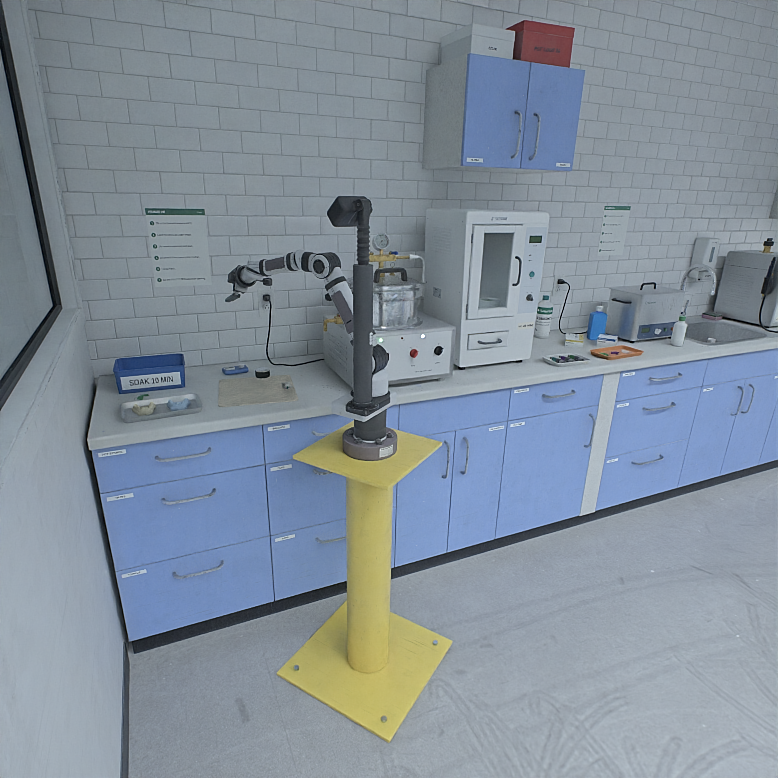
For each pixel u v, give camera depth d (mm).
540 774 1574
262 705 1767
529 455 2360
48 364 1270
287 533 1969
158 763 1581
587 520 2801
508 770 1583
